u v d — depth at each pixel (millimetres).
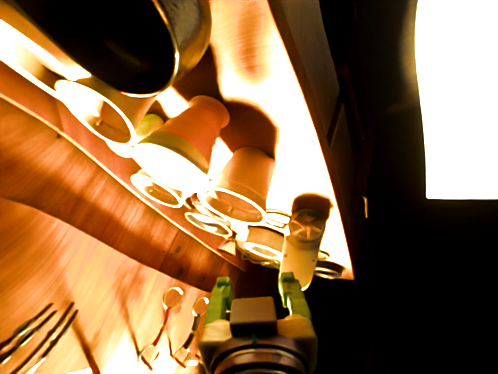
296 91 221
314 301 1820
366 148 1036
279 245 596
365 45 836
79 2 157
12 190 321
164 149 207
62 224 368
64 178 378
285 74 206
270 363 125
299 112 246
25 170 329
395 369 3624
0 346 308
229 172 301
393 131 1200
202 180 239
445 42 214
